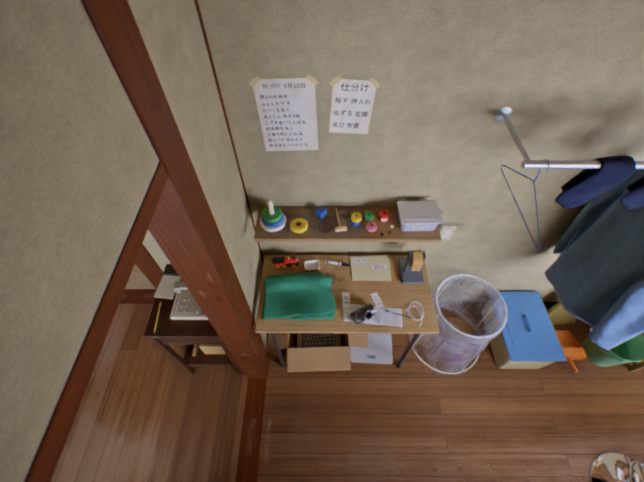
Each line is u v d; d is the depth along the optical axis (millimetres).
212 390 2164
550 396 2147
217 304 1331
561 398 2140
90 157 526
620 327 1437
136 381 2195
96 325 536
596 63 1089
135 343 2340
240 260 1490
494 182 1512
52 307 453
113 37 570
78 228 501
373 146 1355
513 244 1894
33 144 423
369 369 2242
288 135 1313
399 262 1880
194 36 949
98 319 540
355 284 1820
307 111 1229
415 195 1580
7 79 387
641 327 1368
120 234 605
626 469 1900
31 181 420
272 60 1084
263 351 2035
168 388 2171
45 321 442
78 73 500
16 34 399
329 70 1110
